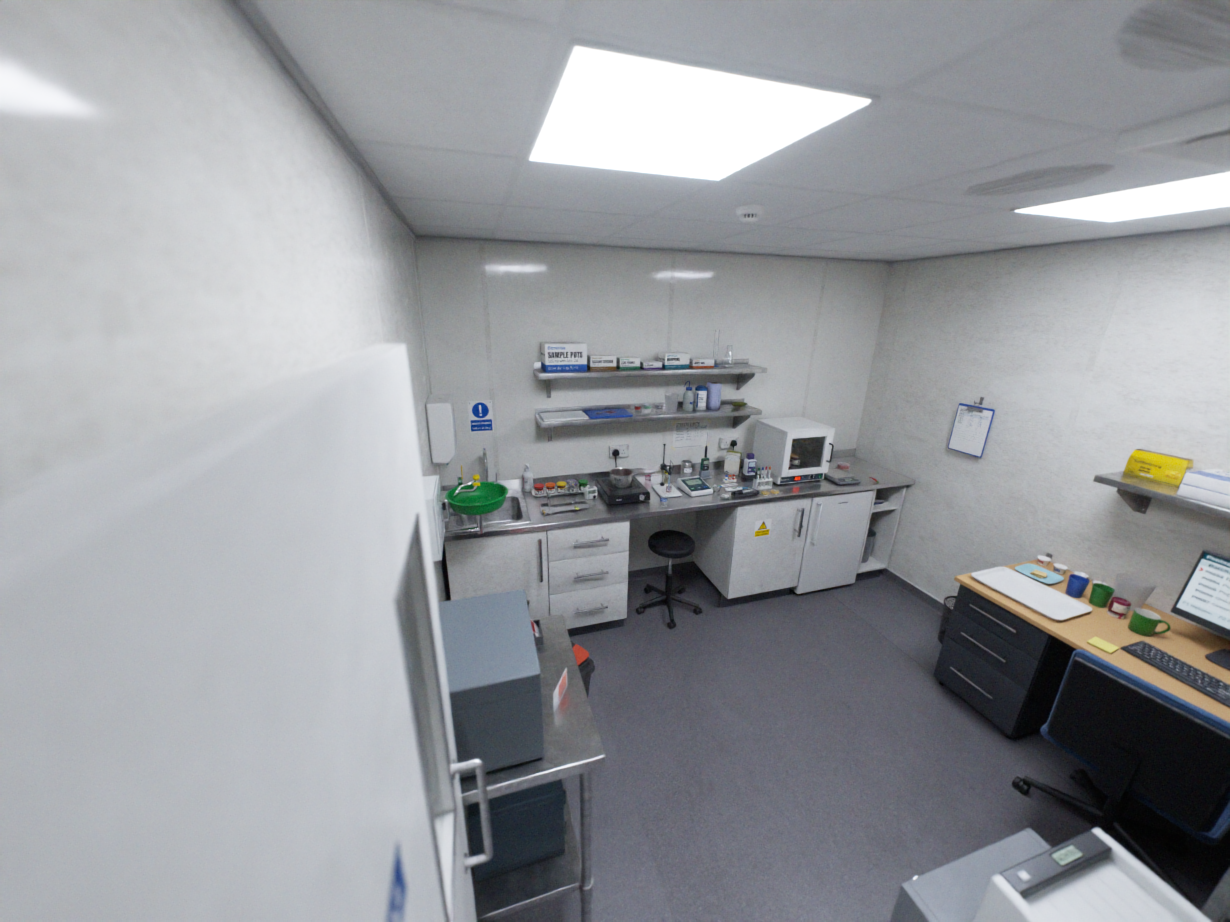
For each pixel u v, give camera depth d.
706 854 1.801
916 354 3.286
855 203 1.609
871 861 1.786
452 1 0.578
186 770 0.157
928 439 3.247
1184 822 1.488
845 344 3.533
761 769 2.139
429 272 2.560
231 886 0.177
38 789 0.107
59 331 0.299
